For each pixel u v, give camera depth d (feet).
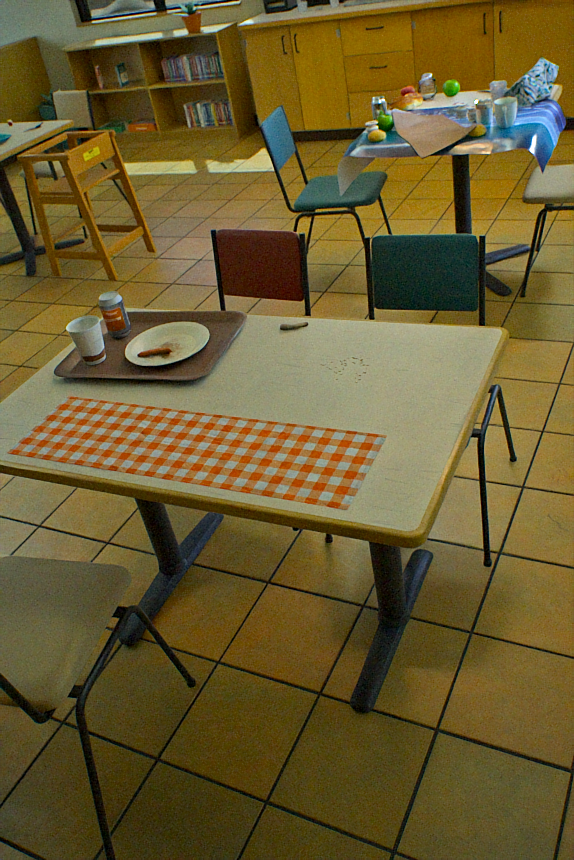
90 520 9.123
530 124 10.261
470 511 8.138
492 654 6.680
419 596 7.336
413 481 4.922
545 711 6.168
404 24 17.309
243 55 21.376
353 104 18.879
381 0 17.751
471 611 7.089
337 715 6.463
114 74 23.438
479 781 5.805
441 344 6.202
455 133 10.429
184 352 6.800
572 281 11.748
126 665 7.282
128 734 6.670
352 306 12.343
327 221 15.475
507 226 13.775
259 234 8.264
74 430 6.115
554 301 11.357
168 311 7.419
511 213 14.208
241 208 16.982
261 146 20.657
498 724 6.148
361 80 18.454
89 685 5.478
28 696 5.338
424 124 11.066
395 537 4.579
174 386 6.402
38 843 6.016
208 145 21.669
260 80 19.560
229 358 6.620
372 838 5.605
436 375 5.854
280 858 5.604
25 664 5.570
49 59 24.213
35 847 5.994
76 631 5.737
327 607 7.425
